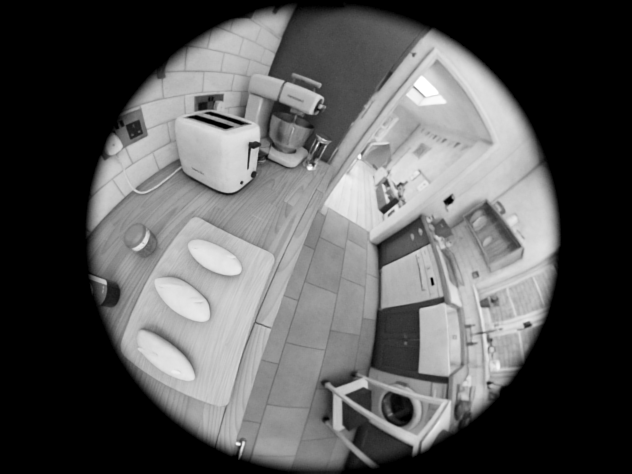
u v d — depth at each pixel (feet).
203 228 0.782
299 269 4.206
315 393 2.284
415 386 1.734
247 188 1.244
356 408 1.353
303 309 3.594
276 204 1.326
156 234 0.585
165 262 0.528
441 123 5.999
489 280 2.337
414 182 8.402
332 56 0.901
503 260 1.824
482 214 3.015
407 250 4.687
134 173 0.455
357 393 2.025
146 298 0.358
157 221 0.618
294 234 1.250
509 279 1.829
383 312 4.268
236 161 0.853
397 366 2.537
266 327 0.751
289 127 1.319
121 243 0.356
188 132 0.552
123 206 0.416
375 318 4.524
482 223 2.797
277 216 1.258
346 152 3.720
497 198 2.609
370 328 4.196
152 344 0.230
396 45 0.558
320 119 1.777
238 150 0.793
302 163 1.962
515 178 1.705
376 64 0.883
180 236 0.657
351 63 0.952
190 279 0.591
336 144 2.090
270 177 1.488
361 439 1.261
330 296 4.212
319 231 5.435
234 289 0.721
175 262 0.572
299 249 1.195
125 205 0.432
